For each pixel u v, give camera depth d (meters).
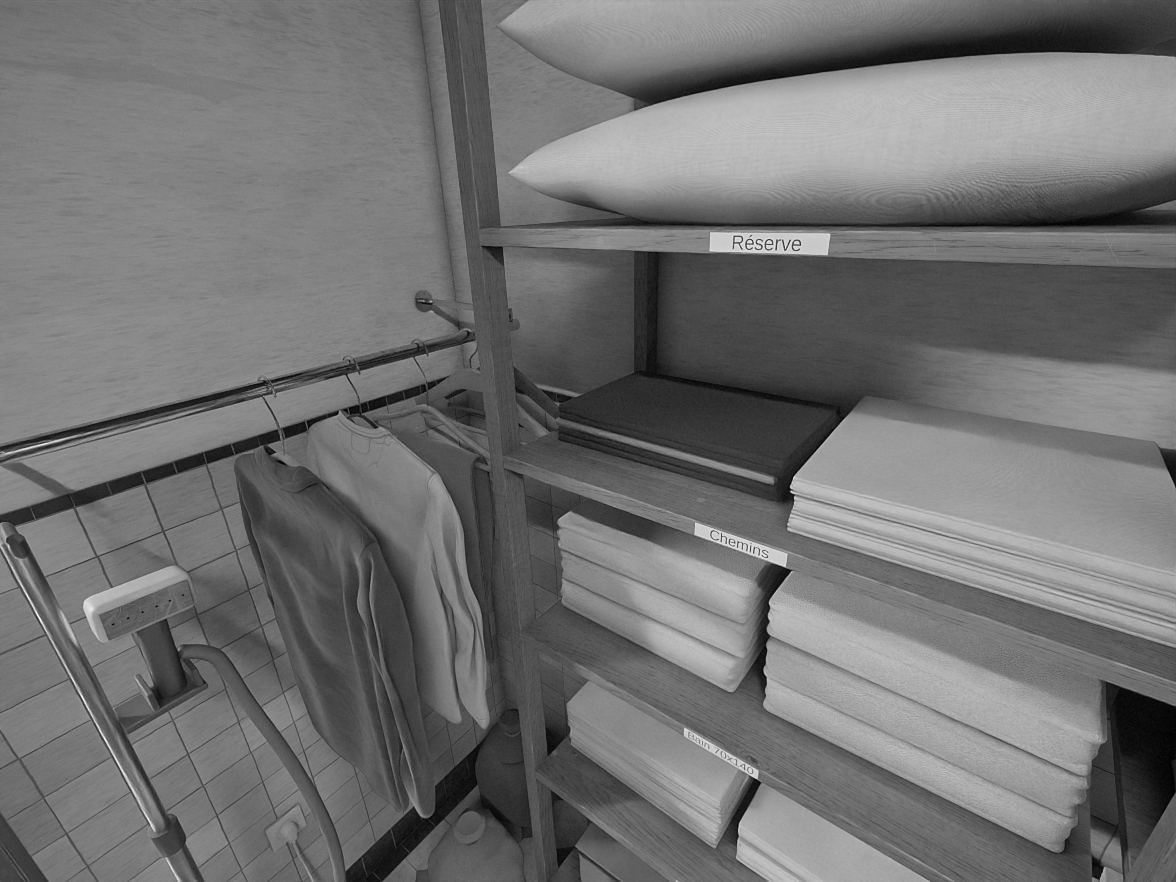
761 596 0.827
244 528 1.165
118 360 0.942
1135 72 0.359
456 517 0.907
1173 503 0.537
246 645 1.224
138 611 0.759
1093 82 0.368
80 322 0.893
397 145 1.244
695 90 0.641
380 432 0.954
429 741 1.762
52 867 1.029
